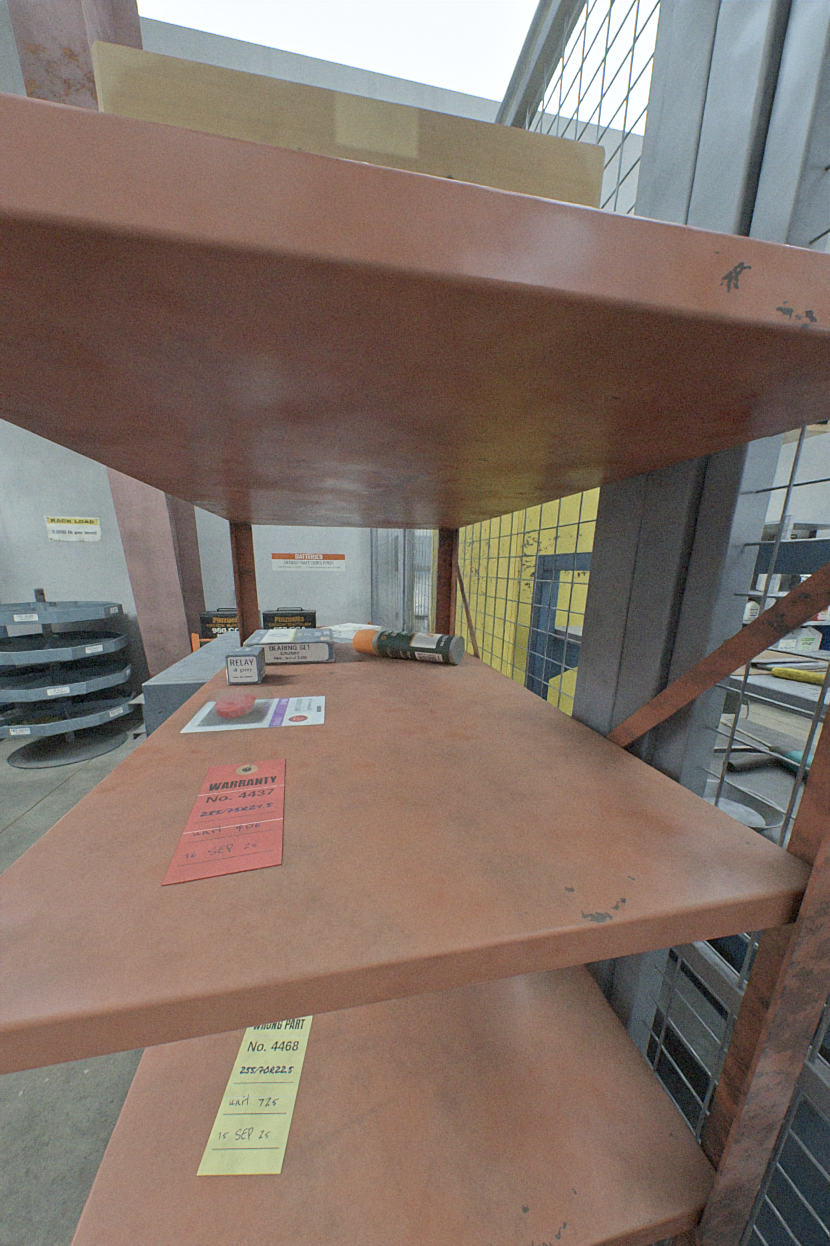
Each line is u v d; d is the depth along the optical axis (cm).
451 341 14.8
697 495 32.8
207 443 27.4
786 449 339.2
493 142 25.2
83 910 19.9
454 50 230.5
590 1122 32.8
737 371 16.8
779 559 42.7
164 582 231.7
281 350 15.5
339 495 46.9
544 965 19.4
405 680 61.0
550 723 44.6
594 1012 40.9
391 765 34.8
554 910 20.2
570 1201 28.7
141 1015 15.8
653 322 13.5
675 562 34.2
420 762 35.4
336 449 28.5
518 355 15.7
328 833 25.9
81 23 155.4
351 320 13.6
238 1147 31.2
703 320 13.4
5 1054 15.1
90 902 20.4
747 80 27.2
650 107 36.3
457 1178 29.7
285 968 17.2
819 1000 23.4
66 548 260.1
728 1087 29.4
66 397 20.1
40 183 9.6
